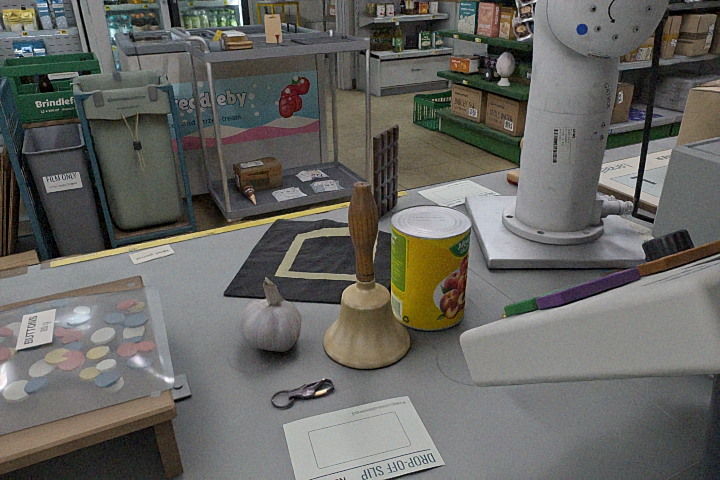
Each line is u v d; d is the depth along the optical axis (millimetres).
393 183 793
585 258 635
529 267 640
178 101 2764
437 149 3905
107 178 2285
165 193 2402
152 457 406
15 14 4005
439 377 479
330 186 2821
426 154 3808
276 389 469
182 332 544
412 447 407
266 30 2622
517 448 407
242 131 2969
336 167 3135
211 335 539
